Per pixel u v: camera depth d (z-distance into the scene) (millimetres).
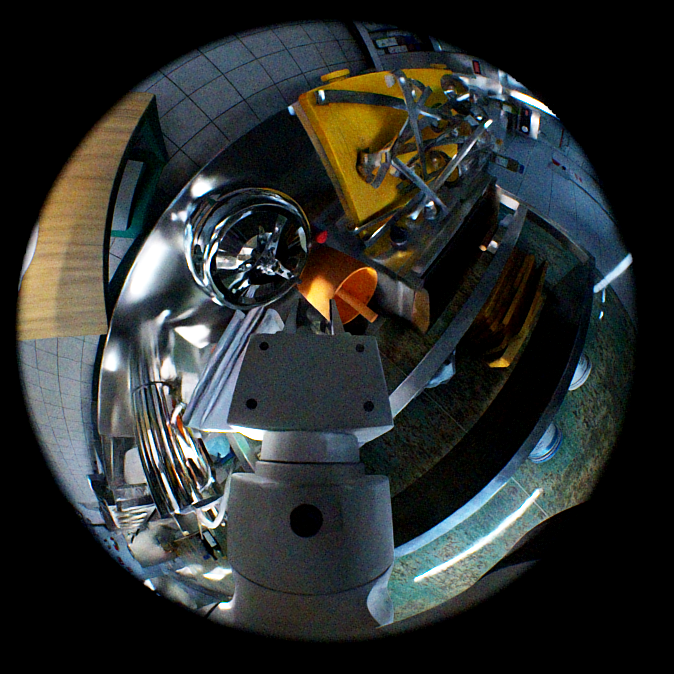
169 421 214
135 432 173
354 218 327
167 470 152
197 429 211
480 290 330
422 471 506
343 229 338
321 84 437
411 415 590
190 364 288
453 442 497
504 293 334
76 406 456
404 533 261
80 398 489
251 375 100
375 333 732
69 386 395
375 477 75
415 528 254
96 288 129
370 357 114
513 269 333
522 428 237
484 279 330
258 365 105
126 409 209
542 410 206
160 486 130
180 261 180
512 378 426
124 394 196
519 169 453
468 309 334
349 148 195
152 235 134
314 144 179
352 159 213
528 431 212
